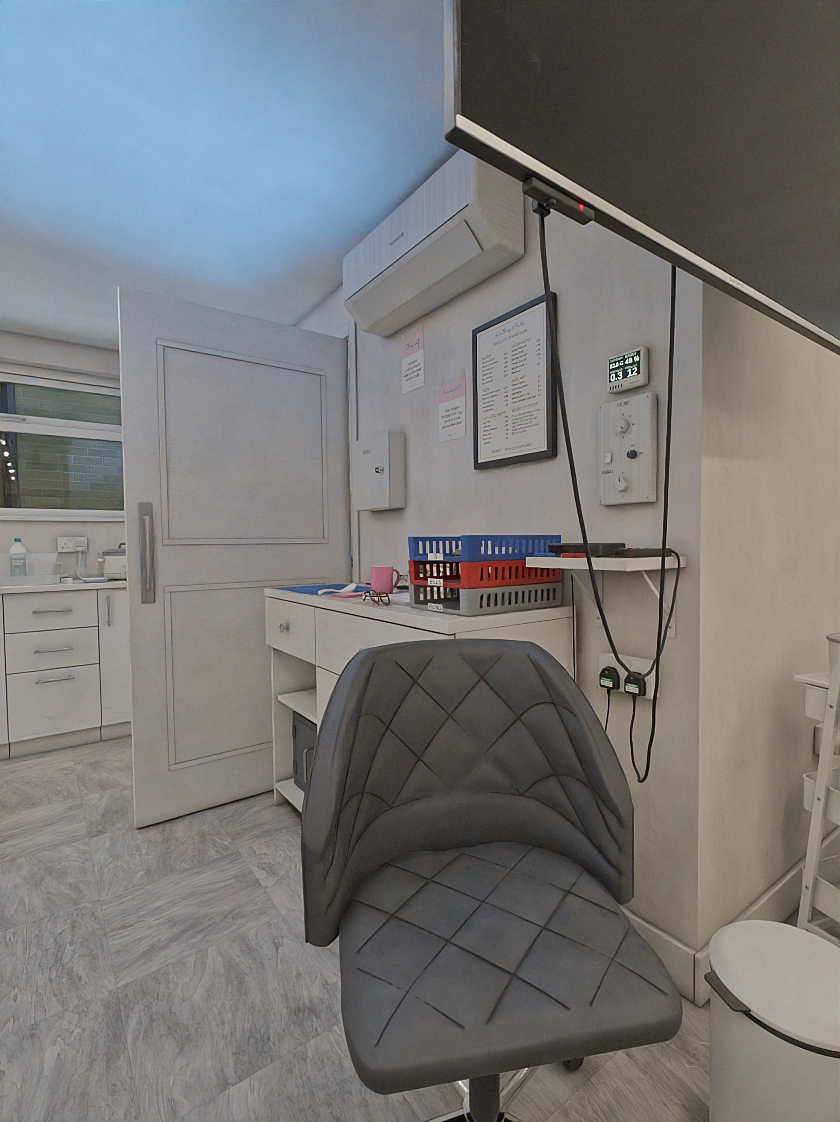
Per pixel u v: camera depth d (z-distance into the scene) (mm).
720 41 738
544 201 560
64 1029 1204
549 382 1525
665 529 822
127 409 1987
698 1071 1093
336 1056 1133
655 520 1307
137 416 2006
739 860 1373
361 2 1218
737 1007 820
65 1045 1165
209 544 2168
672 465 1268
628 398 1326
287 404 2346
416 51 1341
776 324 1428
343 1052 1142
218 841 1959
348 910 896
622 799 960
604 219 611
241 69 1386
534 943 798
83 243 2176
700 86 710
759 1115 814
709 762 1269
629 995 710
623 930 831
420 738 1085
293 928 1512
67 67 1375
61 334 3108
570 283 1488
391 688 1064
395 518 2241
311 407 2412
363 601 1648
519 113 517
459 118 472
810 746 1636
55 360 3191
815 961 866
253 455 2264
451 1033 663
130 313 1985
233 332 2204
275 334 2308
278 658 2209
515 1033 669
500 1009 693
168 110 1515
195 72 1394
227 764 2230
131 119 1545
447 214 1595
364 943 807
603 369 1412
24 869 1802
